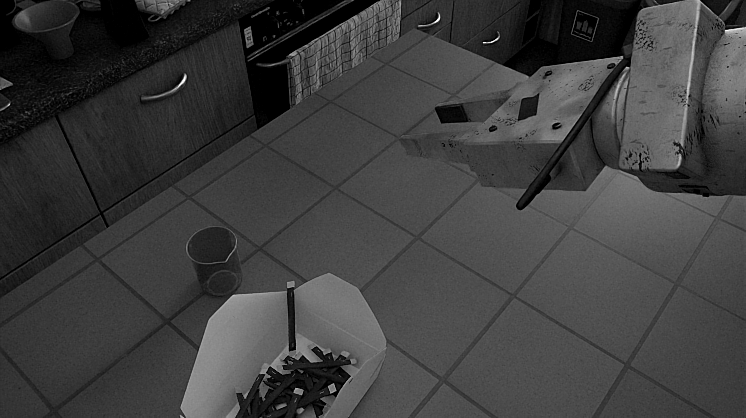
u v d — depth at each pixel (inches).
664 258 40.60
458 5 83.62
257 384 32.67
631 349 35.87
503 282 39.25
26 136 43.46
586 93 16.92
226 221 42.93
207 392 31.01
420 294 38.61
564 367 35.07
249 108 60.38
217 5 51.97
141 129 51.18
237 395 32.43
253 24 55.63
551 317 37.41
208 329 29.57
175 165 56.32
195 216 43.26
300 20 58.97
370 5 68.07
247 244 41.47
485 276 39.59
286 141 48.91
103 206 51.78
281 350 35.62
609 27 98.66
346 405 30.37
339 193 44.84
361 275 39.65
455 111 21.96
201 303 38.15
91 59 46.29
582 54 104.76
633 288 38.91
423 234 42.08
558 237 41.88
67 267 40.11
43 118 43.05
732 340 36.27
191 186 45.36
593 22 99.67
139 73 48.48
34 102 42.57
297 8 58.19
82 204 49.98
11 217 45.47
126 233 42.16
